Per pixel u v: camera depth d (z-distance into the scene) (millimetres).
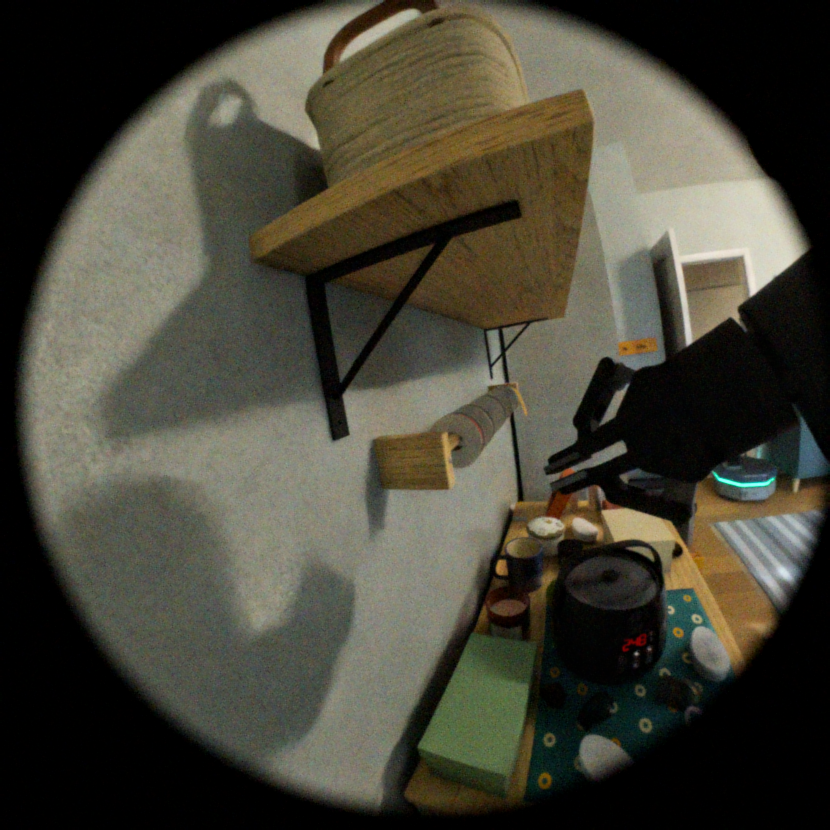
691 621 411
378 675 289
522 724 309
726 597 1210
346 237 206
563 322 1047
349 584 275
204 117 167
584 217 957
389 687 302
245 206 207
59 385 103
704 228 2138
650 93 1150
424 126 181
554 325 1061
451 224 206
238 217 202
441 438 304
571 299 1024
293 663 200
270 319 228
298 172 261
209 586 159
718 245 2114
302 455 245
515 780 254
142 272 141
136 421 137
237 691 155
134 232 135
